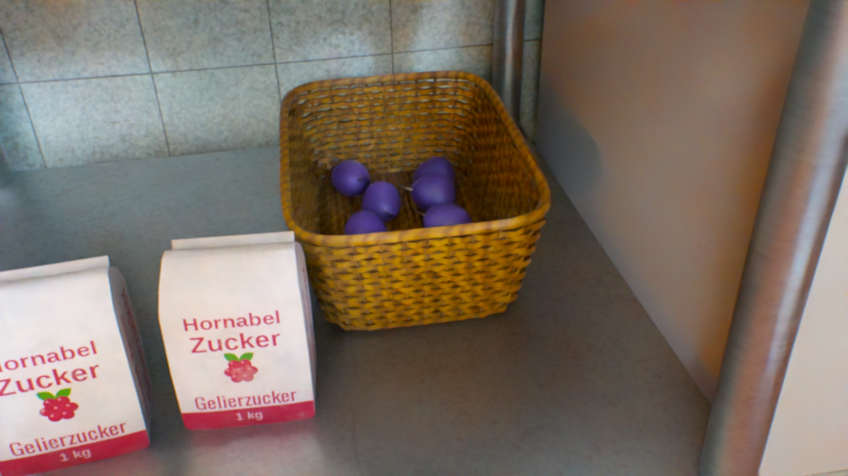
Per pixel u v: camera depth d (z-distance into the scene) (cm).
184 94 102.2
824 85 41.5
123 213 91.6
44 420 58.0
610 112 84.4
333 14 100.3
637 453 61.0
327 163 95.3
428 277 68.8
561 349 70.7
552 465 60.1
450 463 60.4
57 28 95.5
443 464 60.4
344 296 69.9
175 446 62.6
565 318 74.2
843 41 40.1
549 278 79.4
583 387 66.8
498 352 70.5
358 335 72.9
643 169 78.1
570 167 98.4
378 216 85.1
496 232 67.0
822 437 66.9
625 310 75.1
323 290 70.7
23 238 87.8
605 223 89.3
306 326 61.0
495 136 85.3
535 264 81.5
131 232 88.3
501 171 83.4
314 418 64.5
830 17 40.0
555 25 98.1
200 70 101.0
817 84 41.6
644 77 75.6
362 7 100.5
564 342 71.5
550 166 106.0
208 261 58.4
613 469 59.8
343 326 72.7
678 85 69.4
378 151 96.1
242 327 58.5
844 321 60.2
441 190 86.6
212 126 105.1
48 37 95.8
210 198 94.0
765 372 51.4
